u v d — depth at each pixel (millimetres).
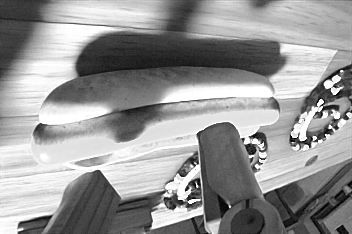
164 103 111
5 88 93
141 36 110
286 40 157
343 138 372
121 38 106
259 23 137
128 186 184
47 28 88
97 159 102
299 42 165
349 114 286
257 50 151
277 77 179
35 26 85
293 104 217
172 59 126
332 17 164
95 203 66
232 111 123
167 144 124
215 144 63
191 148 188
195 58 133
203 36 126
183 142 129
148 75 102
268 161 280
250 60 154
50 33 89
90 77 92
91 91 85
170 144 125
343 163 3063
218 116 119
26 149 118
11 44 84
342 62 211
